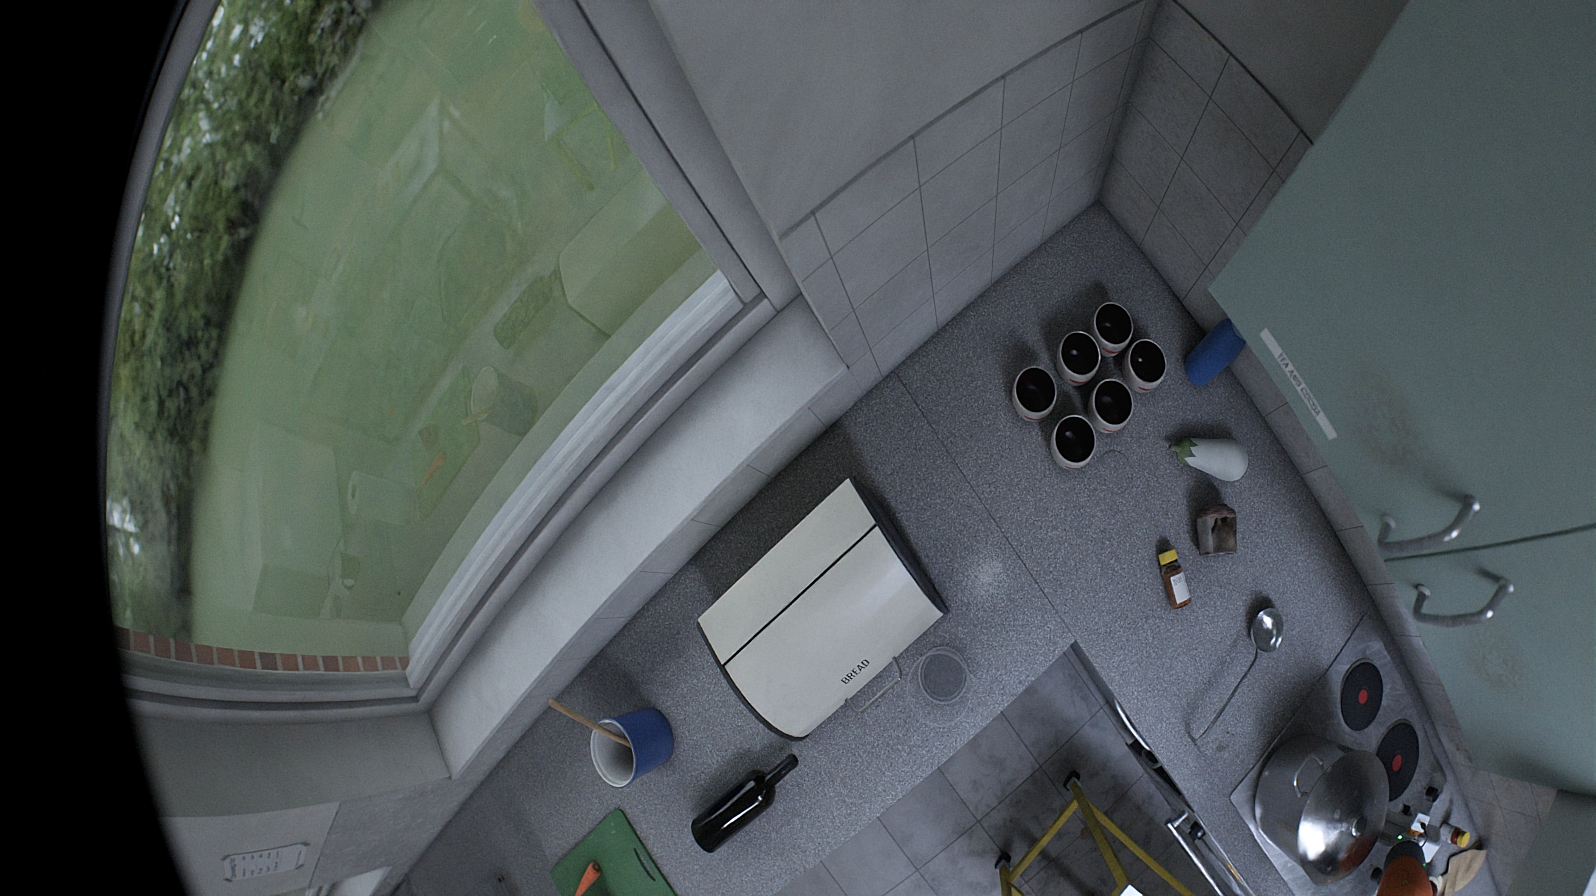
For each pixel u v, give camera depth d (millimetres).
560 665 873
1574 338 198
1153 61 801
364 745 518
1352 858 708
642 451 905
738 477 945
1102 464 1086
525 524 782
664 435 912
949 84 588
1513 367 260
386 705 613
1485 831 839
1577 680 259
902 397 1109
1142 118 917
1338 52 507
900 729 979
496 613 827
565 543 866
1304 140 637
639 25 393
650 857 890
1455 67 200
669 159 563
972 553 1049
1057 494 1073
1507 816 734
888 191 659
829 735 973
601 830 890
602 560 862
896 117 573
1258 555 1049
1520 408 266
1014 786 1775
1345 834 714
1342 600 1027
